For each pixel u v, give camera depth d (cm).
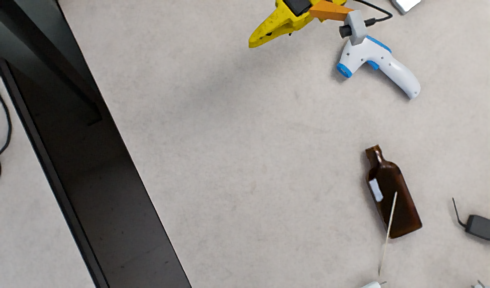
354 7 107.9
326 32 107.1
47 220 100.4
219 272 100.7
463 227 103.8
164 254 180.3
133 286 178.7
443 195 104.3
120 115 103.3
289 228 102.2
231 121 104.1
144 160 102.5
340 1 79.8
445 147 105.4
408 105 106.1
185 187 102.2
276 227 102.1
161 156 102.7
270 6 107.2
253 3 107.1
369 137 105.0
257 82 105.2
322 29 107.1
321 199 103.1
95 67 104.1
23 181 101.0
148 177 102.1
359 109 105.5
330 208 103.0
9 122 101.8
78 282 99.3
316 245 102.1
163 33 105.5
